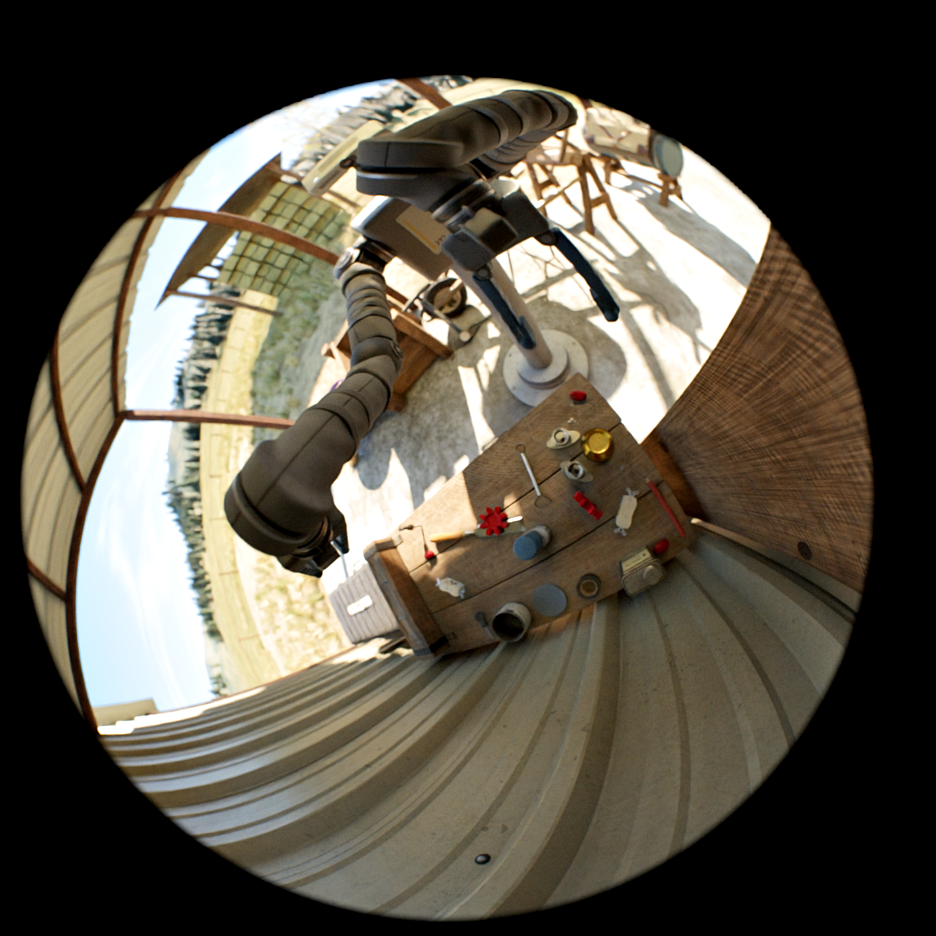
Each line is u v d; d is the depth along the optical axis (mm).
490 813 105
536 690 352
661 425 380
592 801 69
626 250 787
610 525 484
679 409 267
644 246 686
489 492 659
